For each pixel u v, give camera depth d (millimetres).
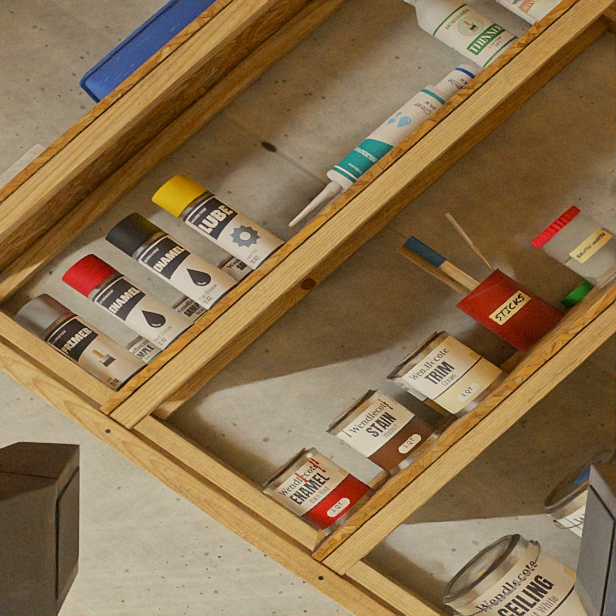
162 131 2184
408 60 2221
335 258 2158
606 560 178
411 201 2166
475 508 2165
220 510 1820
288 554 1813
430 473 1818
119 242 1918
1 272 2178
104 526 2184
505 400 1821
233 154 2220
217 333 1842
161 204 1942
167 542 2178
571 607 1878
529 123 2206
